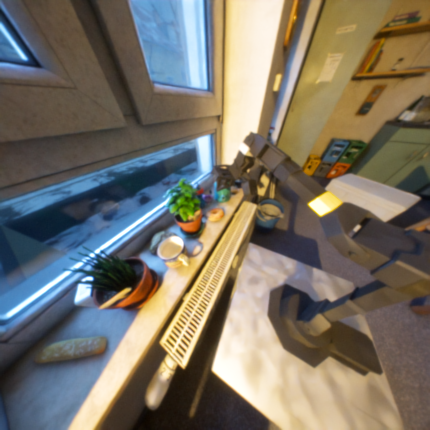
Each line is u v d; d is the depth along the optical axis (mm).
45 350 261
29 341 272
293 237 1238
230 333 383
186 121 452
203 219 587
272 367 334
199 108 461
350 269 997
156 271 404
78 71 197
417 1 1183
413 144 1467
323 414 283
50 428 208
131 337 289
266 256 577
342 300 243
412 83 1444
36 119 179
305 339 320
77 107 208
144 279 291
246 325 397
